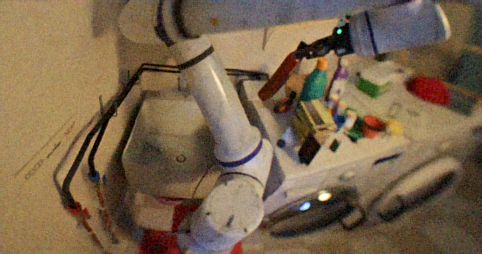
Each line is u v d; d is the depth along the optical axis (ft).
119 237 1.542
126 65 2.746
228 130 1.057
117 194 2.156
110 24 2.152
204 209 0.590
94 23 1.750
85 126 1.440
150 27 1.097
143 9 1.153
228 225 0.384
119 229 1.757
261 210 0.374
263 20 0.629
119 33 2.460
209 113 1.199
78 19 1.473
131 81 2.570
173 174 1.573
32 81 0.929
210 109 1.194
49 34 1.118
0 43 0.755
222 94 1.175
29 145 0.795
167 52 3.564
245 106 2.363
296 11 0.495
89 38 1.639
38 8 1.034
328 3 0.367
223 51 3.118
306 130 0.914
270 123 1.508
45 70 1.049
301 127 1.040
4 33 0.784
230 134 1.037
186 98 3.141
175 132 3.119
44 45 1.064
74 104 1.317
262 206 0.400
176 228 0.769
